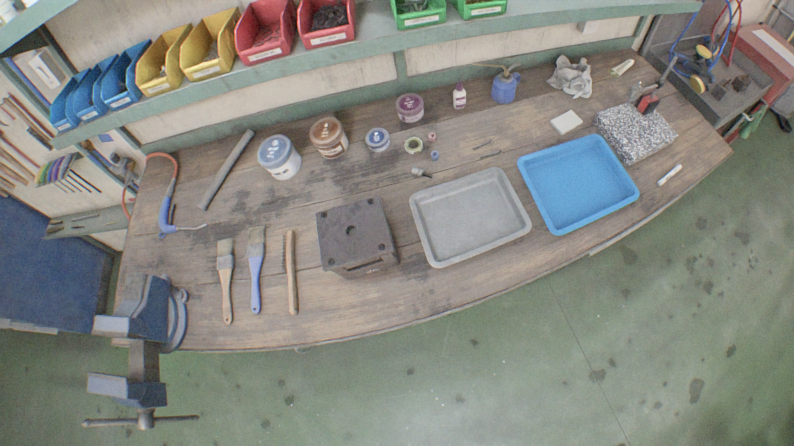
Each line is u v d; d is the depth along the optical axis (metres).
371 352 0.962
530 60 1.057
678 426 0.621
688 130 0.887
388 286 0.532
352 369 0.891
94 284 0.611
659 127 0.833
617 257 1.323
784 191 1.526
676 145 0.837
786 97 2.027
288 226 0.598
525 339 1.046
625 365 0.914
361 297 0.507
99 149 0.529
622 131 0.816
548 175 0.750
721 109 1.139
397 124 0.858
